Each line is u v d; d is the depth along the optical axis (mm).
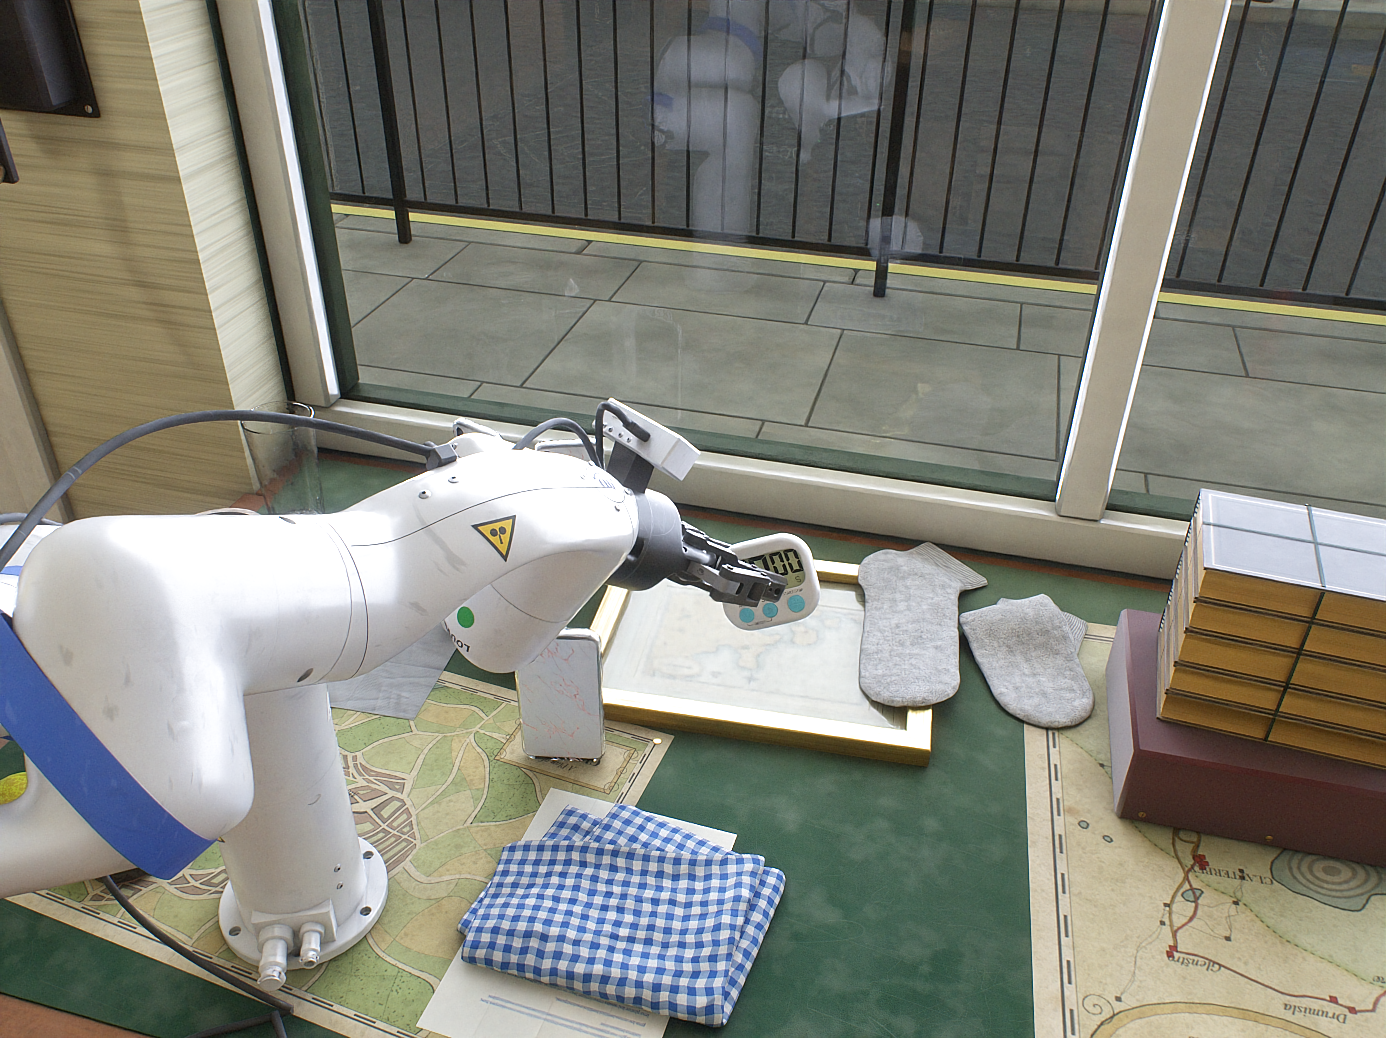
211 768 466
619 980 824
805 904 906
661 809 986
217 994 835
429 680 1117
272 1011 824
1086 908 905
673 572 832
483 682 1117
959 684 1123
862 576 1225
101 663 449
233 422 1354
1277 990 847
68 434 1436
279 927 837
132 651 453
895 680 1091
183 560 477
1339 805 916
